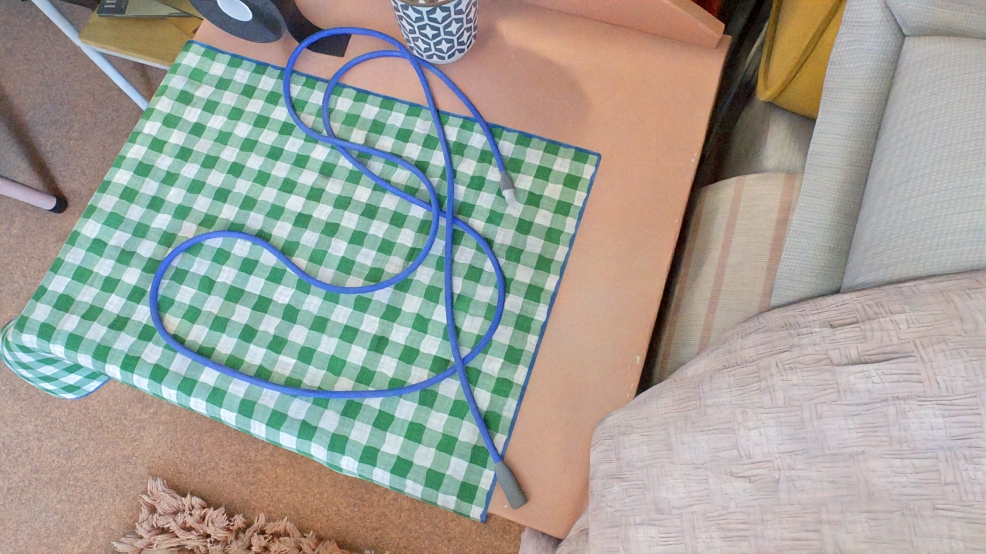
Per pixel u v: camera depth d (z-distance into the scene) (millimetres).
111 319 467
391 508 1008
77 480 1043
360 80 532
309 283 469
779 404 274
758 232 468
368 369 447
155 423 1069
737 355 299
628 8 516
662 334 504
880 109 313
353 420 435
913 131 292
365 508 1010
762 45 879
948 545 229
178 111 525
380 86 529
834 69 321
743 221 481
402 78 531
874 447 251
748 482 279
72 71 1320
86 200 1217
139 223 494
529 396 438
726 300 460
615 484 321
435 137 509
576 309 458
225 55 544
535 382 441
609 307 457
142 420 1072
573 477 420
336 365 450
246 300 469
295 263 478
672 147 498
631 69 524
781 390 275
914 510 240
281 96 528
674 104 511
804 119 536
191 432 1061
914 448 242
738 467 282
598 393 437
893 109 306
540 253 472
